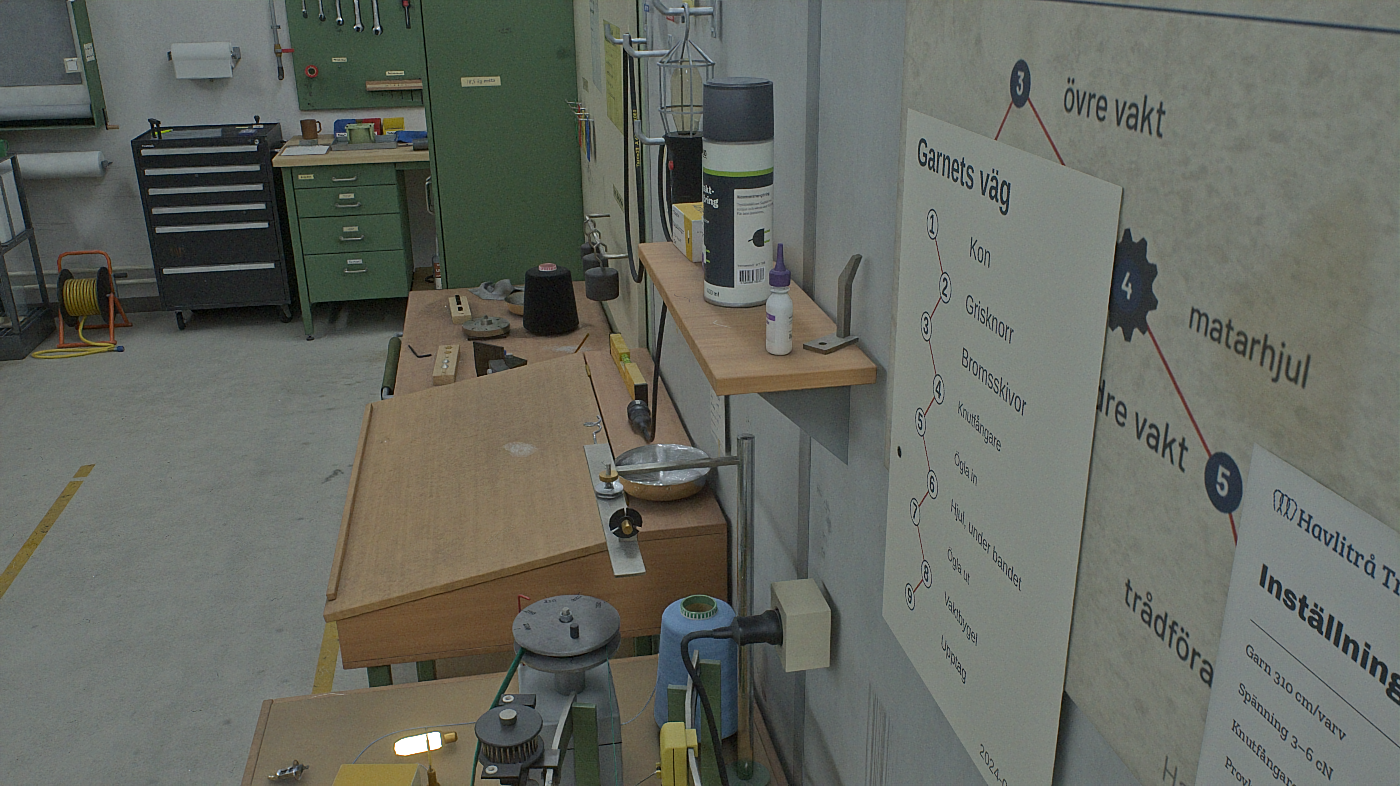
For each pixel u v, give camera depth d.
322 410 4.960
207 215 5.774
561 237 3.573
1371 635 0.427
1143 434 0.572
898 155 0.898
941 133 0.786
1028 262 0.675
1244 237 0.484
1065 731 0.697
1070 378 0.636
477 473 1.940
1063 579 0.663
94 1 5.767
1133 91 0.557
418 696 1.586
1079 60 0.604
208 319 6.188
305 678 3.148
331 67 6.054
